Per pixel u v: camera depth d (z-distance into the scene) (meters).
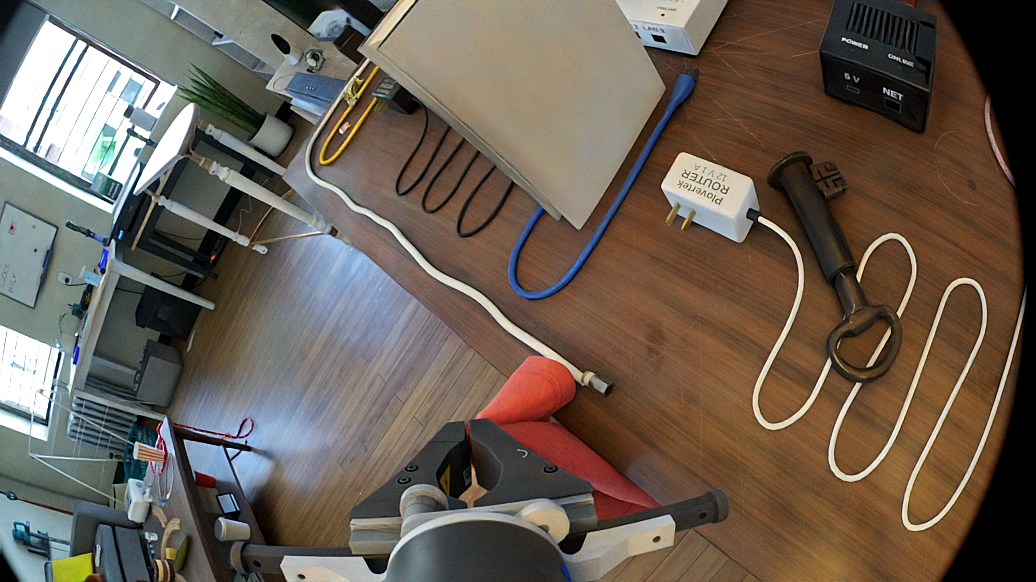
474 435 0.217
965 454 0.154
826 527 0.201
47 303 2.273
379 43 0.234
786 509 0.221
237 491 1.611
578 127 0.327
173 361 2.655
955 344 0.179
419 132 0.560
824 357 0.238
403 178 0.544
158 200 1.894
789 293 0.265
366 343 1.648
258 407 1.960
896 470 0.184
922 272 0.206
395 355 1.543
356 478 1.466
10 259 1.971
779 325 0.263
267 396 1.939
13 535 1.857
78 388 2.180
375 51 0.240
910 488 0.172
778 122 0.300
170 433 1.552
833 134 0.269
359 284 1.784
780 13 0.319
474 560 0.109
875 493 0.188
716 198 0.275
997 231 0.168
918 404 0.188
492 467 0.202
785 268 0.271
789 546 0.211
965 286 0.182
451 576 0.104
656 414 0.294
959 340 0.178
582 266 0.367
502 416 0.266
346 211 0.595
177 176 2.329
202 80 2.276
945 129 0.206
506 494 0.164
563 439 0.297
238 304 2.412
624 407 0.309
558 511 0.133
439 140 0.524
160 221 2.664
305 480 1.614
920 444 0.179
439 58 0.241
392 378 1.517
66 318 2.411
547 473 0.175
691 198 0.287
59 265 2.262
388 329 1.604
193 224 2.829
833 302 0.244
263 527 1.686
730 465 0.253
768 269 0.278
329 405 1.662
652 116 0.372
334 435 1.595
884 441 0.196
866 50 0.217
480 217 0.449
